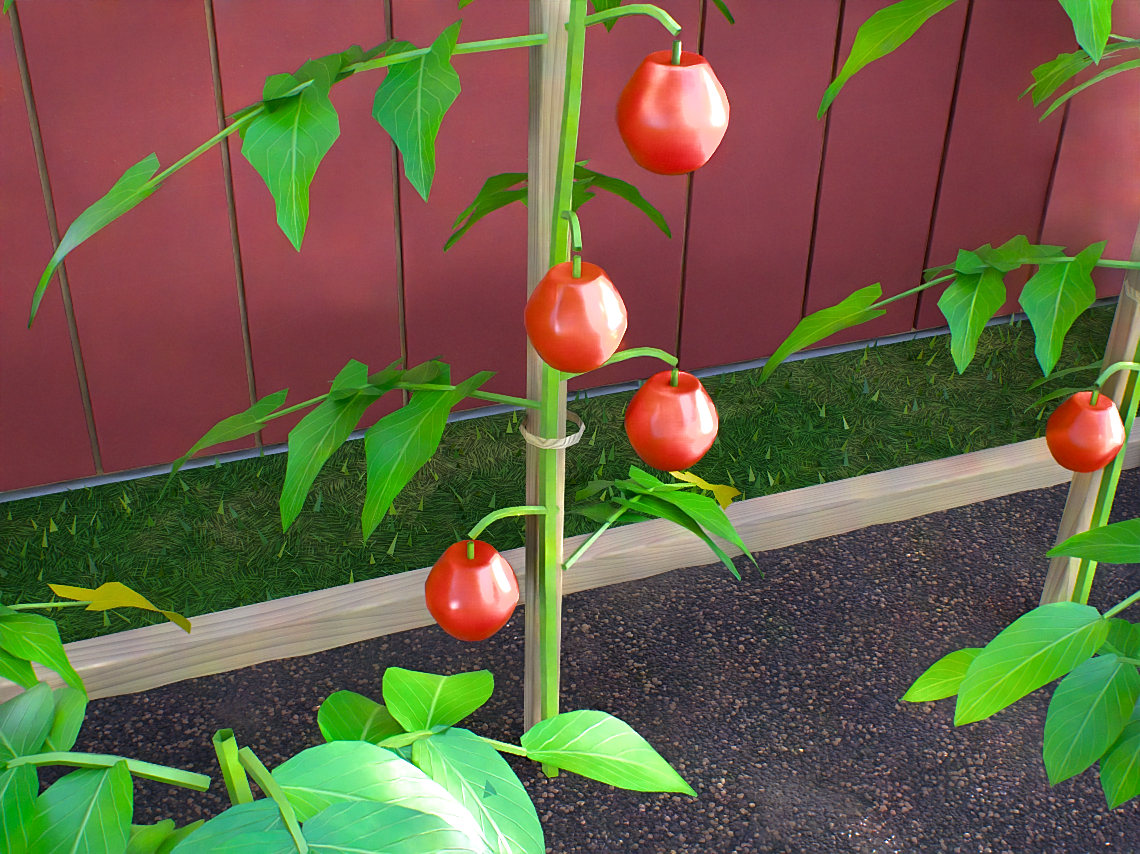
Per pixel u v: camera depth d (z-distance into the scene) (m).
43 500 1.742
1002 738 1.136
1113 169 2.120
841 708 1.162
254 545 1.672
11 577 1.611
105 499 1.747
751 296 1.995
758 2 1.760
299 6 1.558
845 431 1.918
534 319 0.781
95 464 1.770
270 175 0.724
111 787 0.473
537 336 0.781
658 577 1.308
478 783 0.509
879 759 1.117
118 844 0.457
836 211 1.972
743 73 1.804
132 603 1.045
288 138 0.732
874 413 1.961
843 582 1.307
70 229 0.779
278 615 1.194
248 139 0.734
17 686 1.119
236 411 1.790
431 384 0.932
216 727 1.130
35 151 1.547
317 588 1.605
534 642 1.037
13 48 1.473
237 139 1.610
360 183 1.692
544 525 0.959
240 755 0.473
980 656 0.658
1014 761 1.114
